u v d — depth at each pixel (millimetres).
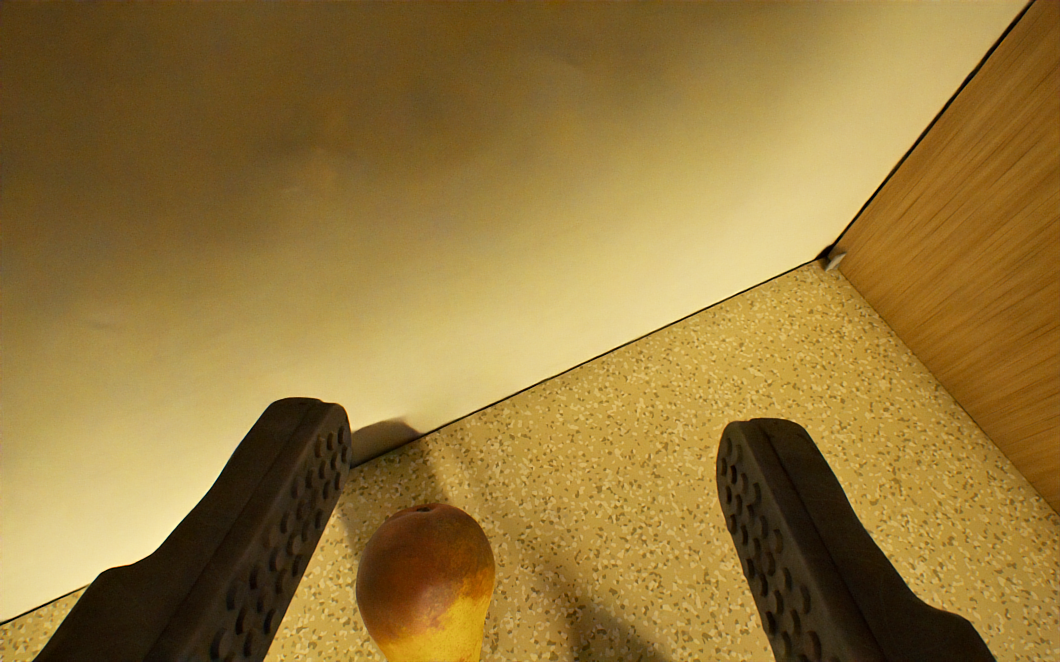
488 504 330
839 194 333
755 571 78
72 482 223
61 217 132
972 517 327
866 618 57
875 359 374
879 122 280
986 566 314
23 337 155
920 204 330
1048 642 297
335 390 257
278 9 116
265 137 138
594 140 194
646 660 293
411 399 302
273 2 114
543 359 339
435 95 150
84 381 180
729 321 388
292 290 188
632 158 213
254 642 65
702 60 185
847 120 263
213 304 177
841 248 397
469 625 261
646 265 295
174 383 201
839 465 341
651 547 319
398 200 176
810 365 372
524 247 230
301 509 77
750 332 384
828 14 195
